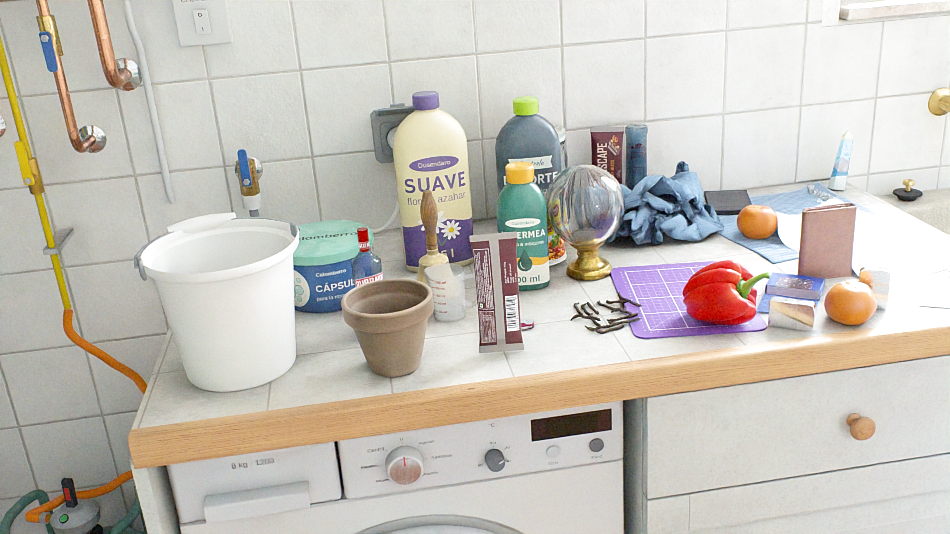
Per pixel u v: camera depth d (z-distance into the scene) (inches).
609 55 62.42
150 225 61.82
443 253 56.35
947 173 69.91
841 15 64.15
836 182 65.62
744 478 48.28
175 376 46.20
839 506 50.07
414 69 60.71
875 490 50.01
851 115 66.87
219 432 41.36
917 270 52.06
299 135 61.14
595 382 43.49
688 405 46.00
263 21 58.12
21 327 63.04
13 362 63.88
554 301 51.53
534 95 62.63
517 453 47.16
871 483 49.78
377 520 47.63
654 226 57.70
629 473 50.51
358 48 59.65
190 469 44.54
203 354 43.35
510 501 48.50
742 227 57.73
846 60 65.23
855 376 46.95
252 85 59.47
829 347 44.84
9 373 64.13
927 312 47.17
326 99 60.54
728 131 65.83
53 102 57.95
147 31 57.27
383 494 47.21
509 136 56.03
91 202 60.64
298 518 46.83
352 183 62.92
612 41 62.09
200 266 47.38
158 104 58.99
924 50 65.88
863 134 67.59
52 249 57.43
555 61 61.99
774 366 44.75
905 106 67.28
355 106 61.01
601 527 50.09
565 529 49.76
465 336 48.19
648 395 44.23
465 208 55.91
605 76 62.92
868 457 49.06
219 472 44.85
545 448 47.32
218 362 43.46
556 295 52.27
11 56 56.57
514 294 44.88
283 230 46.85
